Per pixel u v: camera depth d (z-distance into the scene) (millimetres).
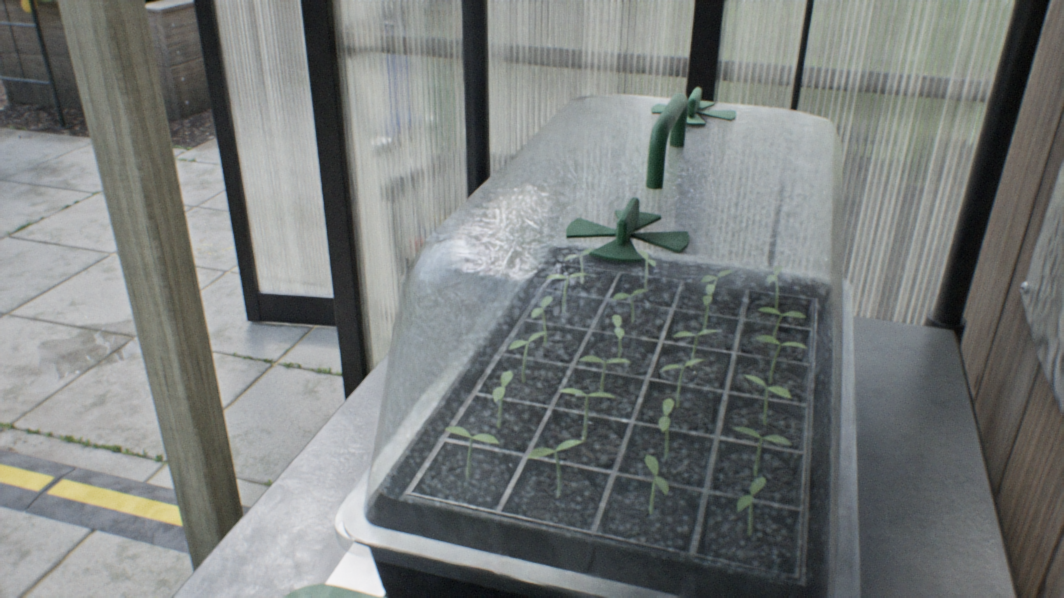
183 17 4008
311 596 421
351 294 1565
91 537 1674
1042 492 616
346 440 630
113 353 2274
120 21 1029
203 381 1289
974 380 857
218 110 2116
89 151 3682
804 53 1136
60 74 4172
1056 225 665
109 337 2336
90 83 1060
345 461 609
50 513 1727
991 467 752
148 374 1265
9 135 3860
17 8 4070
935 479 601
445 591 473
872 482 597
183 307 1219
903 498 583
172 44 3965
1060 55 739
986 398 803
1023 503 654
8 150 3681
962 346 931
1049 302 646
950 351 753
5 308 2468
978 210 742
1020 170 809
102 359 2244
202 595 501
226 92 2103
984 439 788
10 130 3925
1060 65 734
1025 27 671
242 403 2075
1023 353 712
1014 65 685
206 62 2063
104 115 1076
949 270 777
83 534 1681
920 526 559
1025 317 722
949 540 548
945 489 592
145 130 1096
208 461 1331
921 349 755
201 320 1263
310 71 1386
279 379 2168
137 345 2301
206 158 3628
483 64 815
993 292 837
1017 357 726
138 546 1655
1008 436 717
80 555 1632
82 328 2386
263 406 2065
